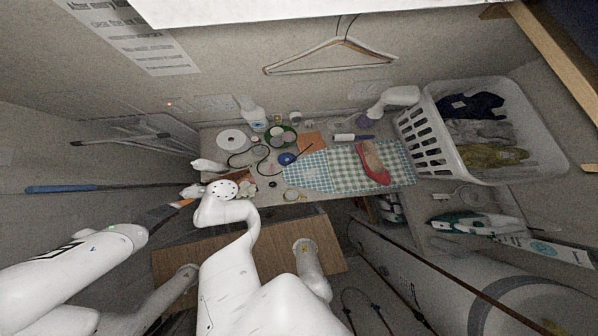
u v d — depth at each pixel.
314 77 0.487
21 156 0.459
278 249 0.673
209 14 0.110
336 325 0.169
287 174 0.610
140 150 0.836
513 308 0.423
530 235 0.510
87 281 0.160
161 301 0.473
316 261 0.511
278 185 0.687
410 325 0.736
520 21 0.286
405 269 0.713
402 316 0.786
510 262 0.668
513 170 0.557
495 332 0.412
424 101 0.546
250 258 0.236
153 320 0.434
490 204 0.665
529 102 0.510
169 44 0.331
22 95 0.433
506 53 0.470
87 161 0.608
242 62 0.400
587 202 0.465
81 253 0.165
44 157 0.502
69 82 0.405
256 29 0.320
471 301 0.471
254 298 0.169
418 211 0.658
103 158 0.662
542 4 0.270
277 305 0.149
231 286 0.184
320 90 0.561
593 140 0.439
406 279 0.691
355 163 0.621
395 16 0.323
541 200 0.552
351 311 0.847
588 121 0.441
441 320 0.527
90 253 0.170
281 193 0.678
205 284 0.190
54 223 0.535
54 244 0.527
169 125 0.660
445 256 0.642
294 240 0.682
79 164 0.583
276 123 0.716
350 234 1.358
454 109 0.536
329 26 0.330
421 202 0.667
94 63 0.358
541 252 0.506
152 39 0.317
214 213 0.311
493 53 0.464
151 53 0.347
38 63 0.344
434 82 0.531
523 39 0.422
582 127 0.452
